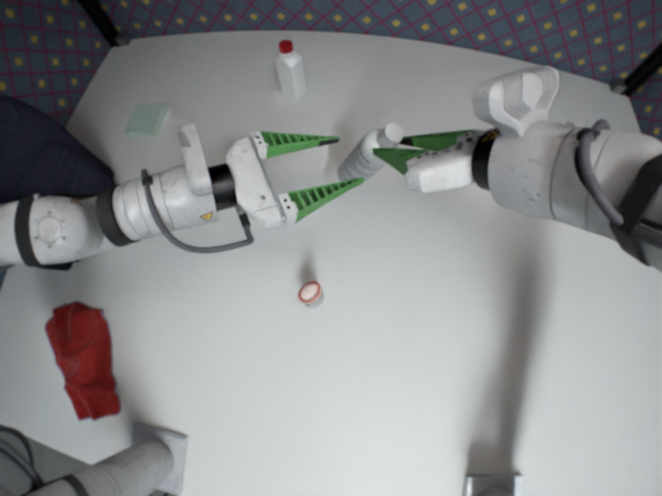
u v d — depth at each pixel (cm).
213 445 54.5
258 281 64.6
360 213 68.8
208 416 56.3
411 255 65.8
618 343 58.4
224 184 33.3
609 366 56.9
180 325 61.9
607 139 14.8
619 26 63.6
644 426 52.2
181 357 59.8
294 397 57.6
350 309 62.7
